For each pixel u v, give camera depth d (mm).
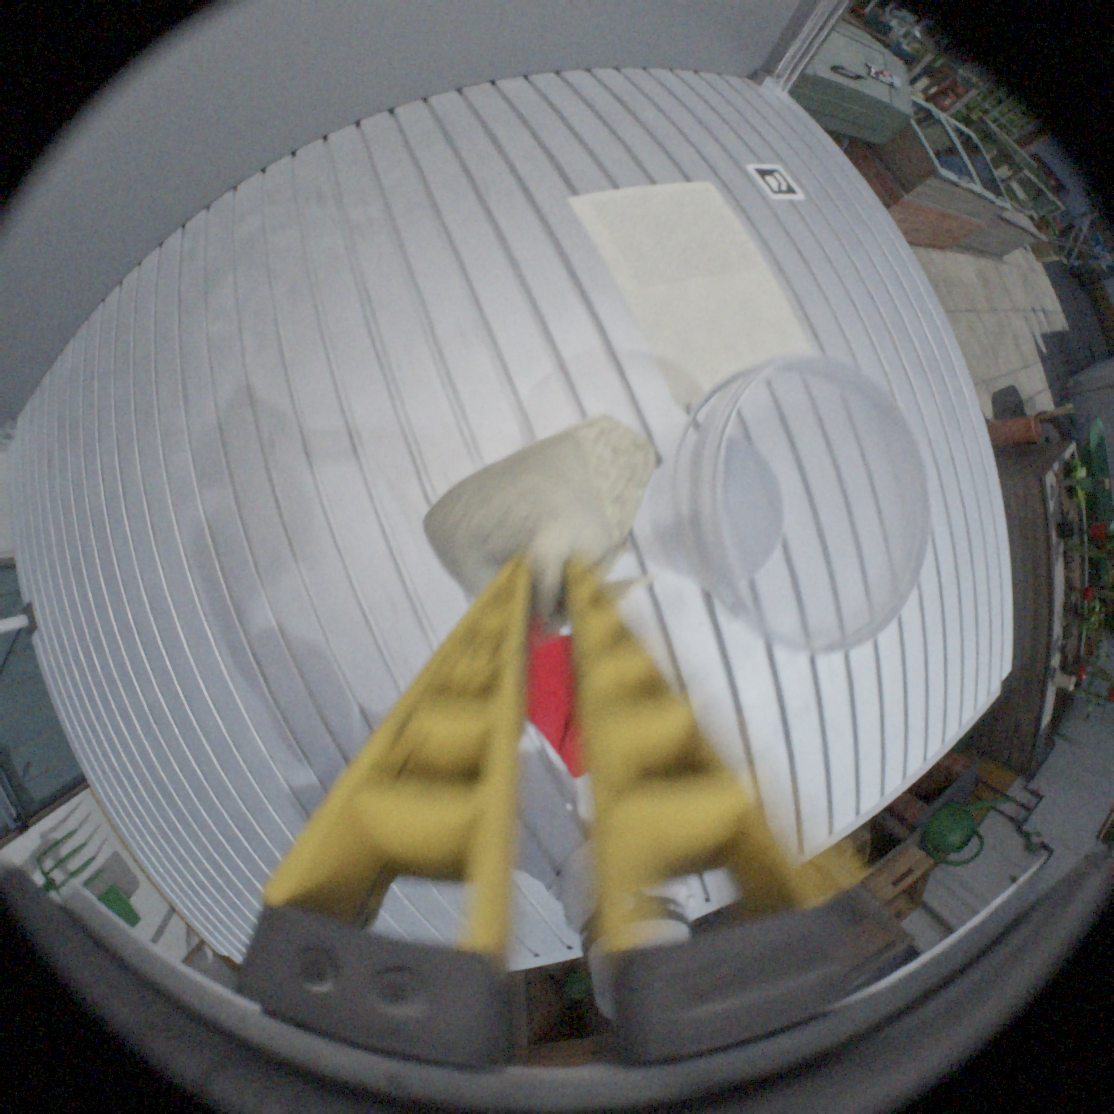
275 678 412
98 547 379
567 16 240
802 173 405
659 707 58
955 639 471
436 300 396
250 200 358
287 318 384
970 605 470
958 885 794
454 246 393
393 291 391
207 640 403
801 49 244
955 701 482
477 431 409
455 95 365
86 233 194
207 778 413
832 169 406
